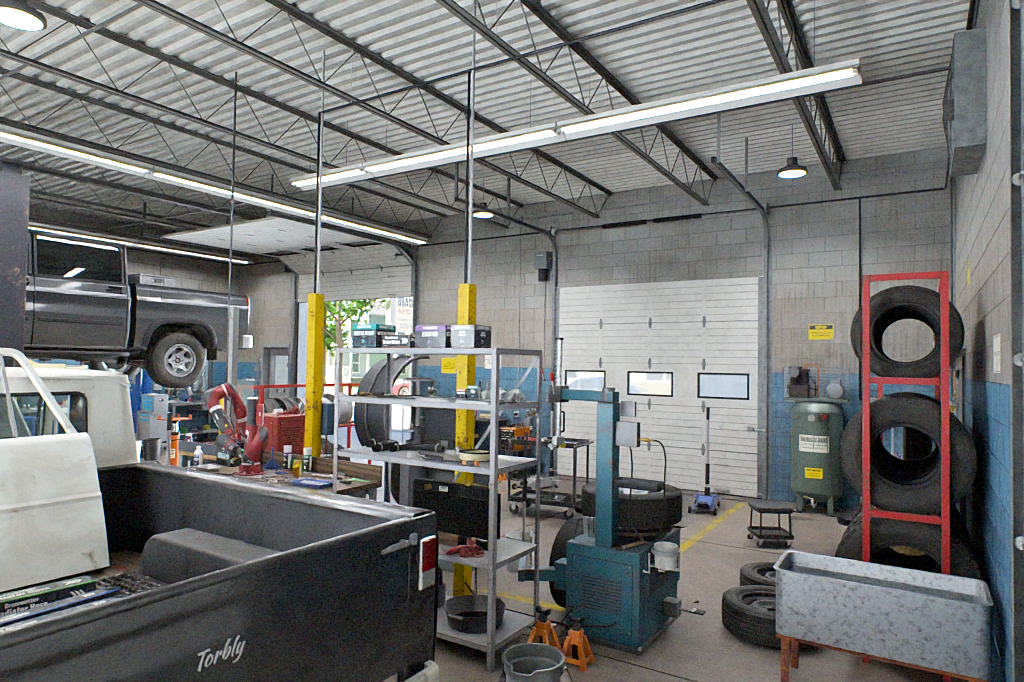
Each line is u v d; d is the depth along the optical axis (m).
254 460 5.115
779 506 6.566
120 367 10.186
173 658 1.707
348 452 4.460
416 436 4.680
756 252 9.071
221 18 5.285
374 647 2.325
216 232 11.080
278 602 1.987
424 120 7.357
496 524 3.823
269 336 14.667
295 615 2.041
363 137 7.912
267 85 6.477
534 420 10.897
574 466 7.433
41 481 3.068
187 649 1.739
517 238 11.204
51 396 3.310
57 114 7.338
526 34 5.395
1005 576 3.116
